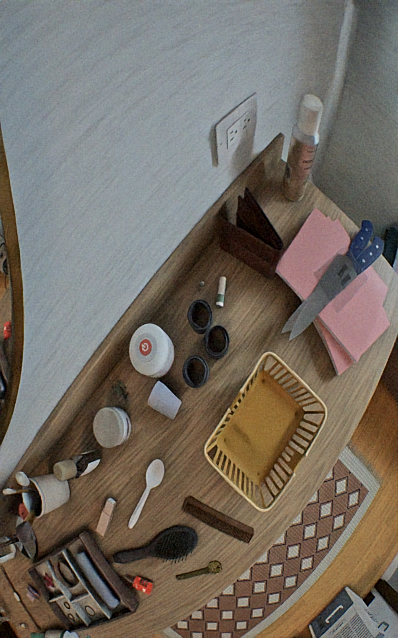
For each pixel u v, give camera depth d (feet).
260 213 1.304
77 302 1.010
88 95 0.527
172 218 1.225
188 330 1.505
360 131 2.347
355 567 2.344
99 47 0.448
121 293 1.251
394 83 1.383
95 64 0.476
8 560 1.195
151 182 0.955
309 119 1.032
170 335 1.518
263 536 1.085
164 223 1.198
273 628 2.319
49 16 0.289
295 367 1.324
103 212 0.851
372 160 2.460
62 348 1.088
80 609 1.009
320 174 3.607
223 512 1.176
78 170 0.661
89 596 1.065
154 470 1.305
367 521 2.605
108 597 0.991
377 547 2.324
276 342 1.385
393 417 3.024
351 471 2.998
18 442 1.145
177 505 1.232
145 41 0.525
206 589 1.031
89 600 1.053
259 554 1.052
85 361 1.326
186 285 1.585
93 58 0.459
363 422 3.184
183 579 1.076
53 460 1.425
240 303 1.489
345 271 1.289
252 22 0.701
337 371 1.215
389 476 2.729
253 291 1.493
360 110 2.123
